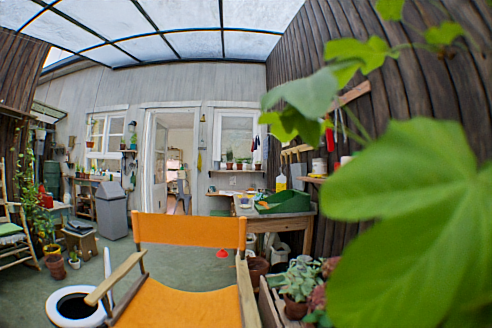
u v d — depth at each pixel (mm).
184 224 804
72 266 940
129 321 400
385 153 191
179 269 1504
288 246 1538
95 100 2456
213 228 809
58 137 2547
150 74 2831
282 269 1379
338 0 710
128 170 2677
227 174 2817
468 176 91
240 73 2966
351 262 180
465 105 197
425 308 64
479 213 60
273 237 1699
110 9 1032
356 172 215
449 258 74
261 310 887
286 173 1890
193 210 2715
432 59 280
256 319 375
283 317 612
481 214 57
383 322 100
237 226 810
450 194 105
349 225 775
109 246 1652
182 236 797
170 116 4854
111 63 2553
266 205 1311
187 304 648
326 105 234
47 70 2260
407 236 132
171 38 2026
